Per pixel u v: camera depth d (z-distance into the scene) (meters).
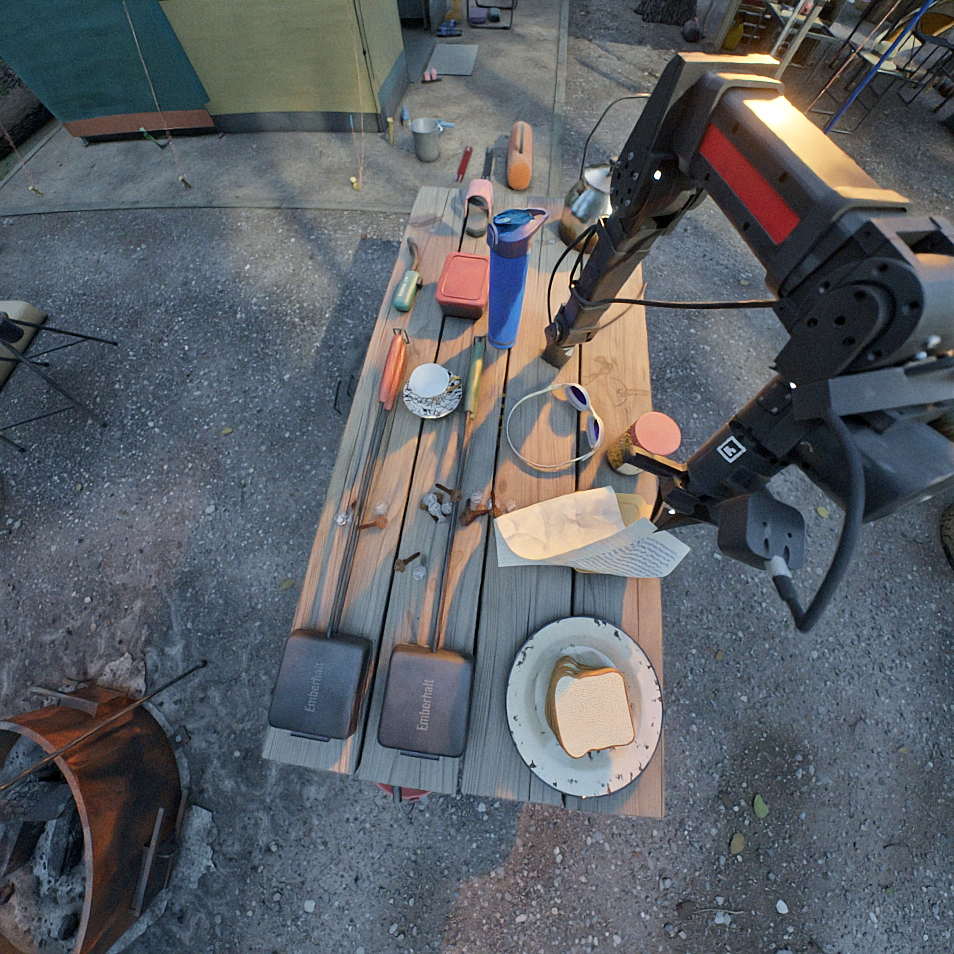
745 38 2.722
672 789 1.010
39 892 0.853
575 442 0.588
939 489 0.155
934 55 3.096
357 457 0.574
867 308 0.137
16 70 1.699
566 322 0.508
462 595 0.504
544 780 0.414
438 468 0.569
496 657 0.478
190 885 0.903
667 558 0.428
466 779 0.429
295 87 1.915
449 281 0.636
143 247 1.773
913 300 0.125
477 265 0.651
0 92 2.028
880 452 0.154
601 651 0.478
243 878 0.920
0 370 1.441
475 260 0.655
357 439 0.584
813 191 0.153
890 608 1.187
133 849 0.802
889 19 3.373
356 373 1.335
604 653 0.477
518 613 0.497
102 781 0.806
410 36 2.674
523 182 1.858
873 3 2.274
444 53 2.543
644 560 0.413
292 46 1.721
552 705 0.419
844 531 0.142
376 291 1.651
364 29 1.627
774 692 1.101
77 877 0.869
